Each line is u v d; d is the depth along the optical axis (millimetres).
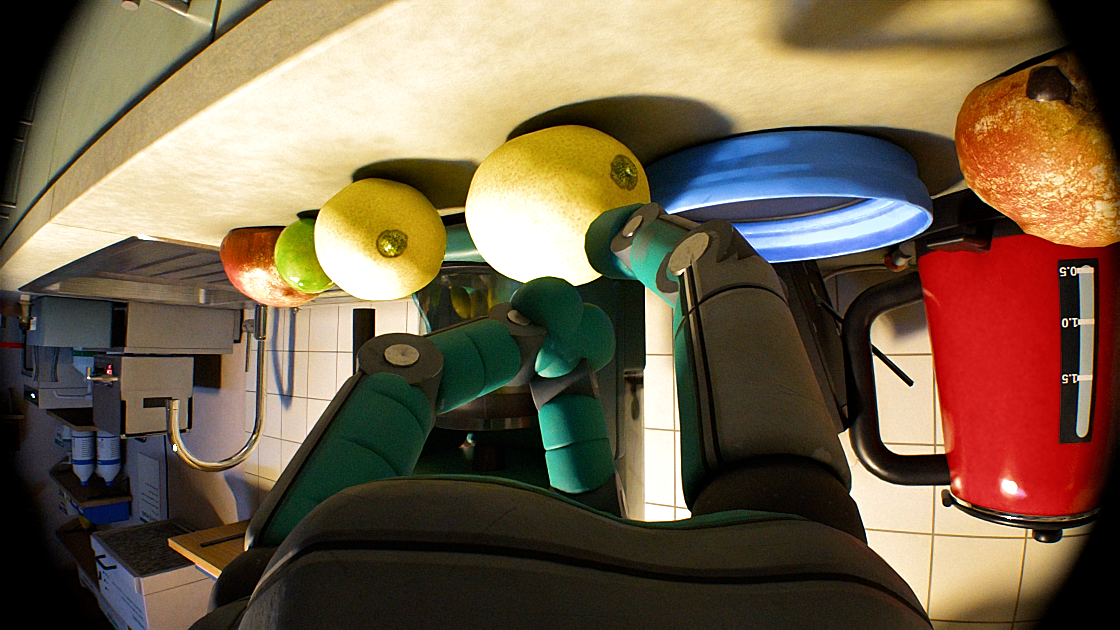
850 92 186
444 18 147
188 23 249
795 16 143
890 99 189
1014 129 151
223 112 200
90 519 1545
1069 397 254
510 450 476
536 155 195
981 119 164
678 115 212
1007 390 281
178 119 215
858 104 195
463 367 109
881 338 589
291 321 1181
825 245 353
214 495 1347
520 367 126
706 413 61
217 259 569
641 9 143
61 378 1512
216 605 56
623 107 206
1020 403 274
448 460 431
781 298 77
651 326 736
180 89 218
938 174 270
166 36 266
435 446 462
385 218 254
